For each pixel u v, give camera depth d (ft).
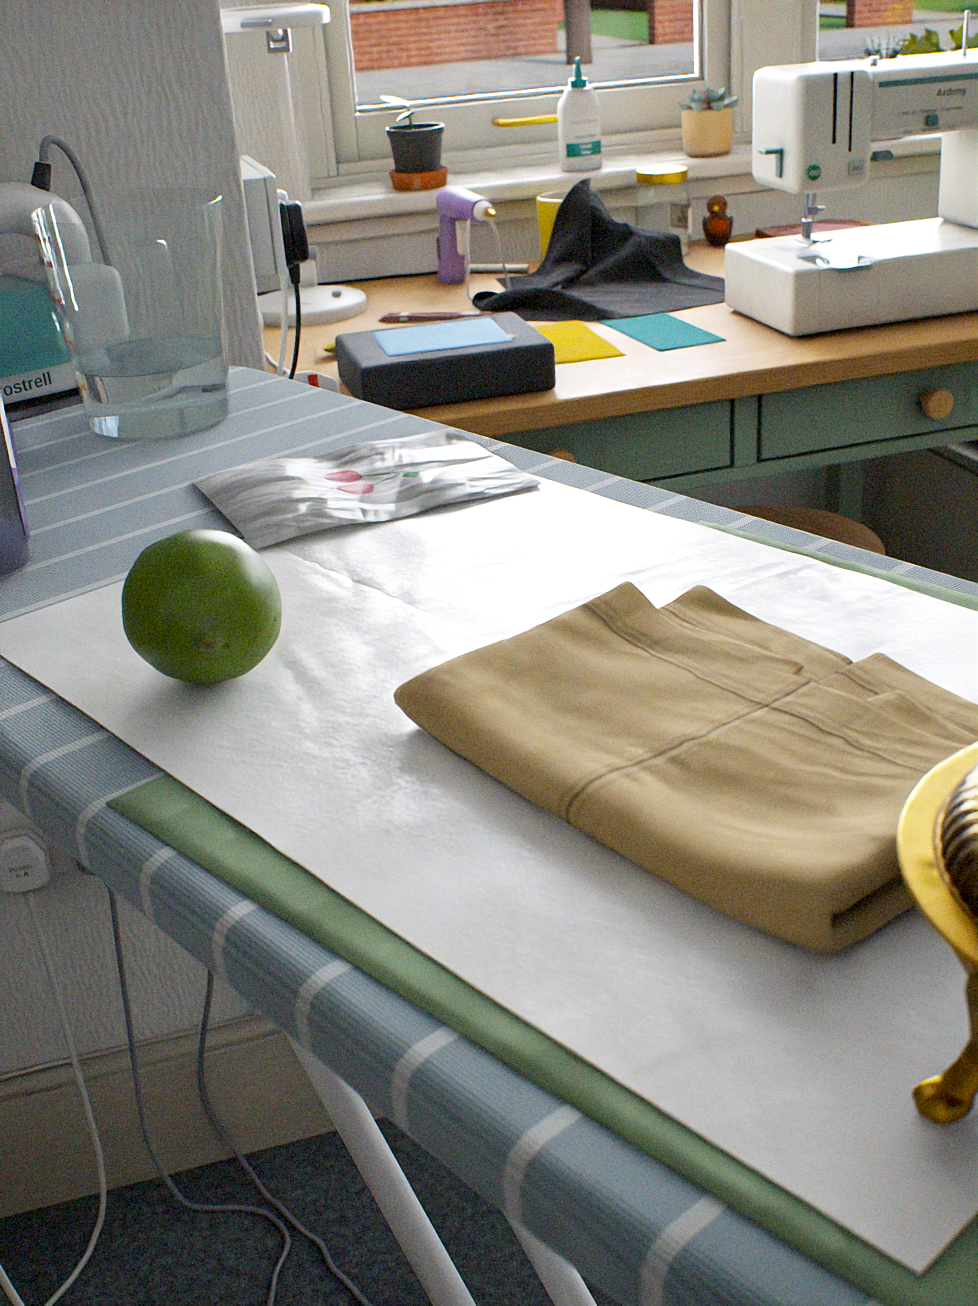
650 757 1.675
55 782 1.807
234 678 2.009
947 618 2.041
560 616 1.998
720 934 1.449
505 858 1.589
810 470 7.976
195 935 1.570
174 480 2.776
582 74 6.752
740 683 1.846
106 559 2.441
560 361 5.260
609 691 1.843
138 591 1.902
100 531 2.559
